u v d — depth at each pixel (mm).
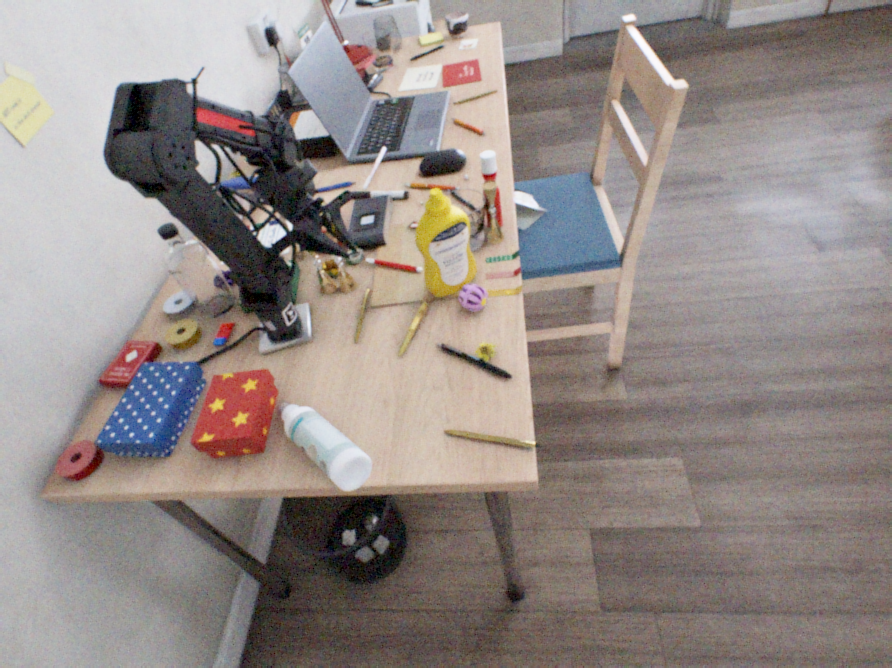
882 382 1450
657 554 1251
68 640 820
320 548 1403
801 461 1342
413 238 1032
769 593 1160
